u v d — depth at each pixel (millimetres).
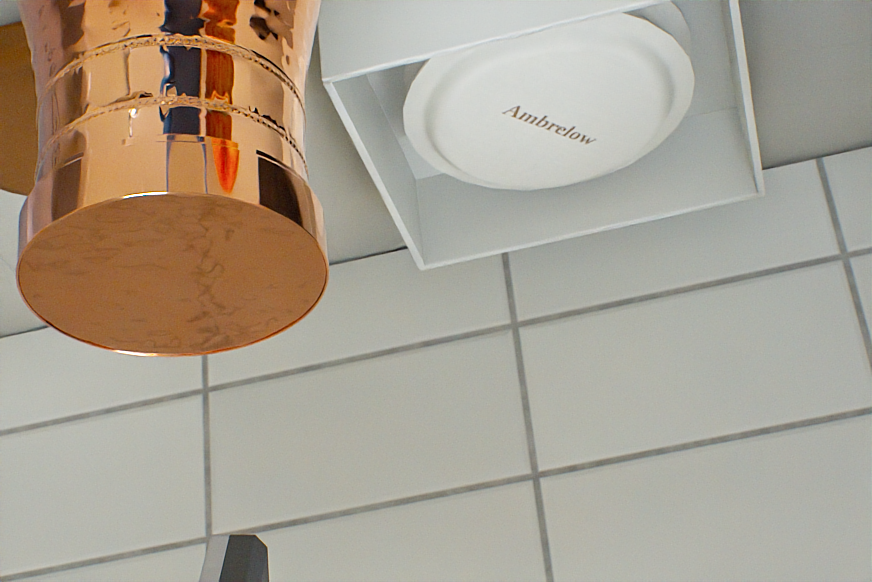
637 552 670
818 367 690
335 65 583
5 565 741
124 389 773
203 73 415
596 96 622
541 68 604
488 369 729
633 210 684
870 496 657
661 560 666
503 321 740
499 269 754
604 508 683
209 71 416
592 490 688
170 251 411
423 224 707
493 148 644
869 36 672
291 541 712
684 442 689
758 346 702
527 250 755
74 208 392
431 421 724
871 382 681
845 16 659
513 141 641
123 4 423
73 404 776
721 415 691
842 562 647
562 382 717
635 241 743
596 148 651
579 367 719
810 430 678
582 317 730
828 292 707
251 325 446
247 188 397
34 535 745
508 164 655
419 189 717
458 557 689
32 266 410
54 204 397
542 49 596
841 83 697
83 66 419
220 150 399
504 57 598
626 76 613
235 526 722
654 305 724
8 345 802
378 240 767
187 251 411
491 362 731
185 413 758
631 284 733
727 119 695
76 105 415
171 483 741
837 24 663
